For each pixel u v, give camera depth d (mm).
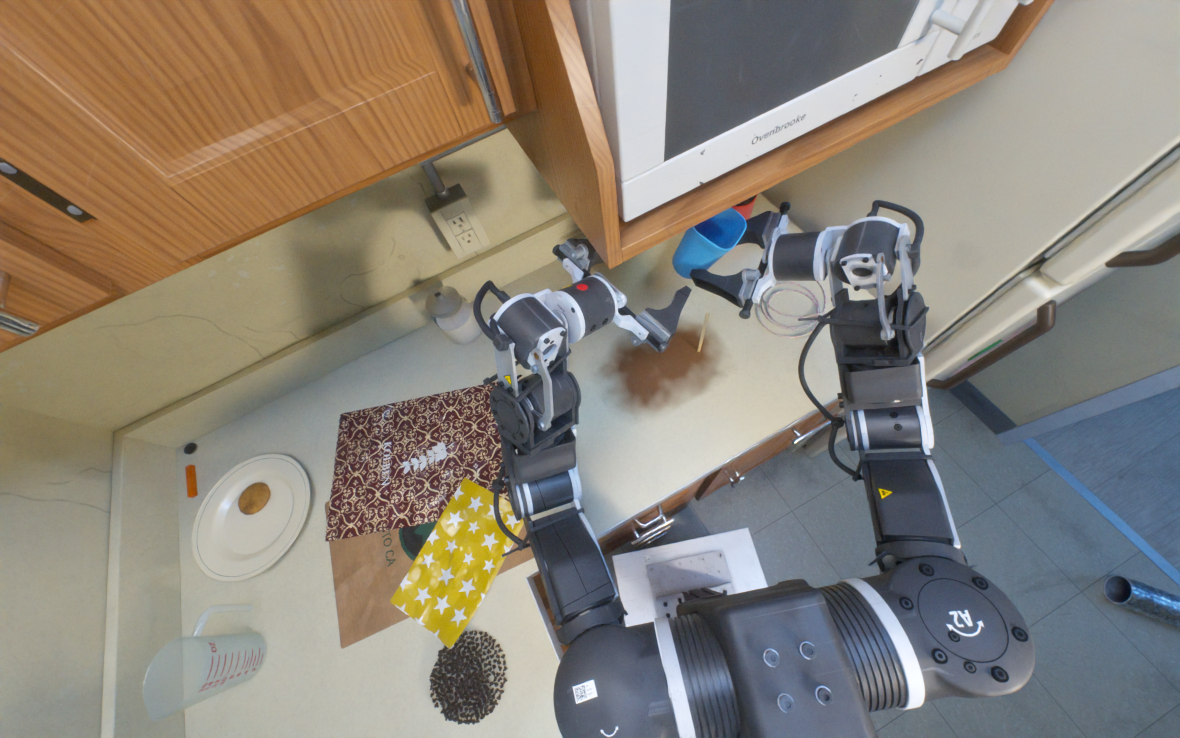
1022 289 615
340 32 271
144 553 725
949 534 396
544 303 436
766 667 333
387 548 735
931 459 467
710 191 438
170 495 819
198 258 353
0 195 269
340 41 275
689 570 1039
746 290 502
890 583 379
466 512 741
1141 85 429
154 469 815
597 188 346
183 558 776
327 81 291
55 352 639
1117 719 1171
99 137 255
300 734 633
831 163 806
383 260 780
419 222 753
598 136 315
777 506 1519
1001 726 1195
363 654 669
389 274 811
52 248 302
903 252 419
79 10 216
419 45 295
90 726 575
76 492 695
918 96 459
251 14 245
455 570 703
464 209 724
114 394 739
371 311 844
